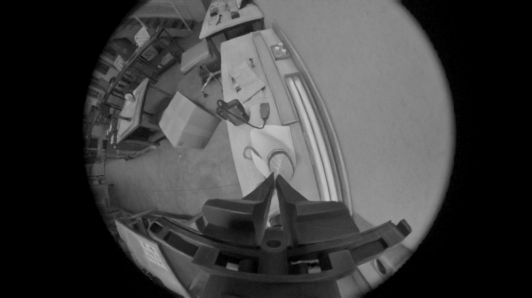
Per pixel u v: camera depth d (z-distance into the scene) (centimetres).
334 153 32.0
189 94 155.9
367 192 18.7
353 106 19.9
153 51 213.7
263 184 8.5
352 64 15.6
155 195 128.3
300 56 36.6
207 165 129.9
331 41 17.8
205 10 198.9
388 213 11.4
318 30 19.7
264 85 38.9
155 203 125.3
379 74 10.8
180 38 218.7
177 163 134.8
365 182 19.5
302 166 35.3
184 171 131.4
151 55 206.6
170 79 174.4
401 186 9.5
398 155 10.5
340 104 24.5
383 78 10.4
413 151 7.7
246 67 40.6
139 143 102.3
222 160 129.3
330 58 21.2
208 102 147.4
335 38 16.2
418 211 5.4
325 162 32.2
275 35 48.7
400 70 7.1
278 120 38.9
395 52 6.6
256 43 47.9
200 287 79.4
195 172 129.6
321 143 33.2
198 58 85.4
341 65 18.7
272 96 40.9
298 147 36.6
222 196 120.7
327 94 29.2
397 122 10.0
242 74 42.0
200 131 110.9
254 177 36.0
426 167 5.5
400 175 10.0
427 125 5.3
